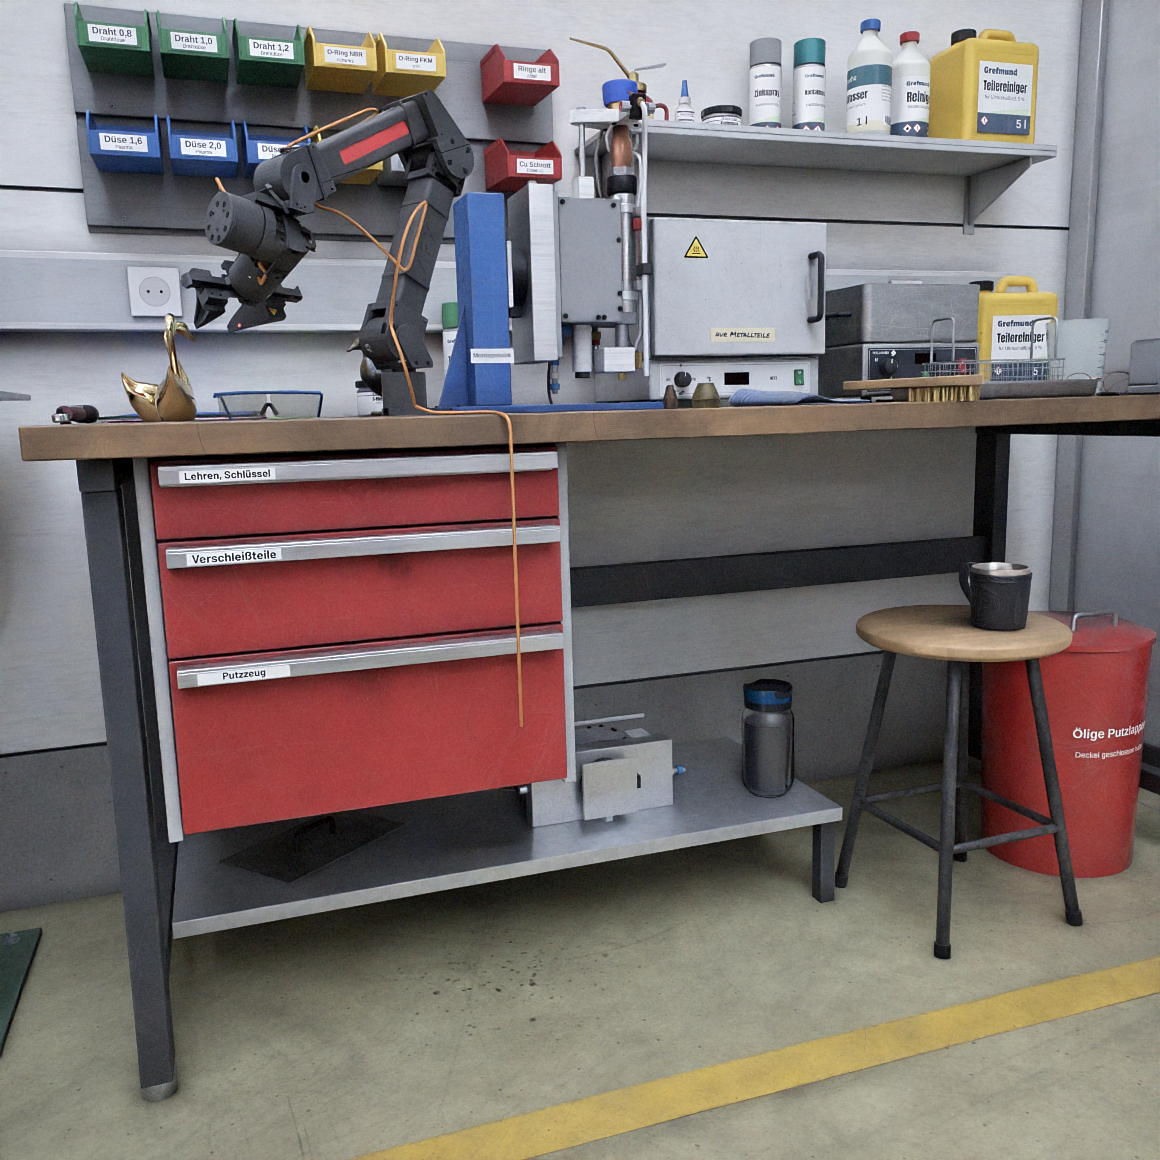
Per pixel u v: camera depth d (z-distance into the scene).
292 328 1.936
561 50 2.077
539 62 1.992
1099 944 1.749
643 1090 1.402
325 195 1.295
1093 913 1.853
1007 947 1.745
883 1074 1.425
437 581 1.405
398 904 1.948
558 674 1.483
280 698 1.359
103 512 1.271
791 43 2.235
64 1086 1.451
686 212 2.213
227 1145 1.323
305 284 1.932
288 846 1.753
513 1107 1.376
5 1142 1.344
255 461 1.306
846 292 2.024
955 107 2.235
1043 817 1.832
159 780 1.907
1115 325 2.454
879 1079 1.415
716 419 1.462
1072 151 2.511
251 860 1.702
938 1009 1.571
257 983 1.693
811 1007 1.584
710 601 2.368
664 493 2.291
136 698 1.315
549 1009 1.596
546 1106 1.377
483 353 1.641
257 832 1.833
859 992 1.622
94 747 1.980
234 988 1.681
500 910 1.914
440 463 1.353
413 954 1.768
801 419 1.507
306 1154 1.302
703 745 2.234
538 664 1.471
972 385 1.566
